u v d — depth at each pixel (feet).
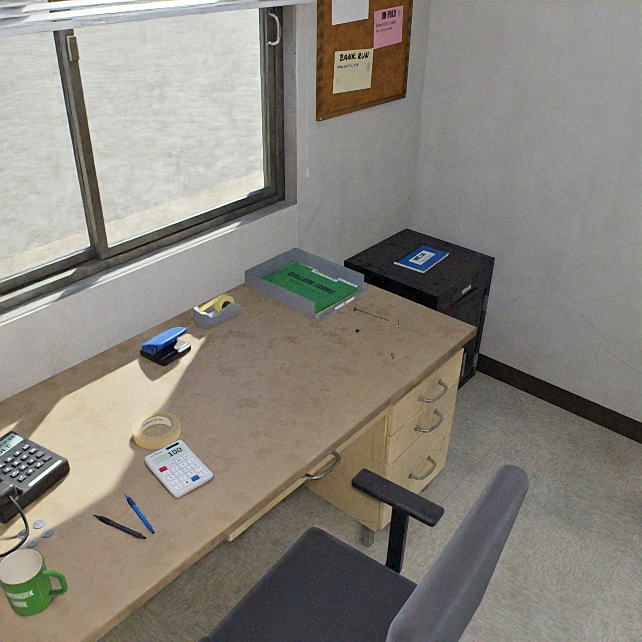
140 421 5.175
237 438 5.138
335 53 7.100
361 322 6.666
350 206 8.442
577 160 7.758
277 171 7.447
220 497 4.602
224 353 6.152
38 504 4.505
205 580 6.775
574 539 7.283
